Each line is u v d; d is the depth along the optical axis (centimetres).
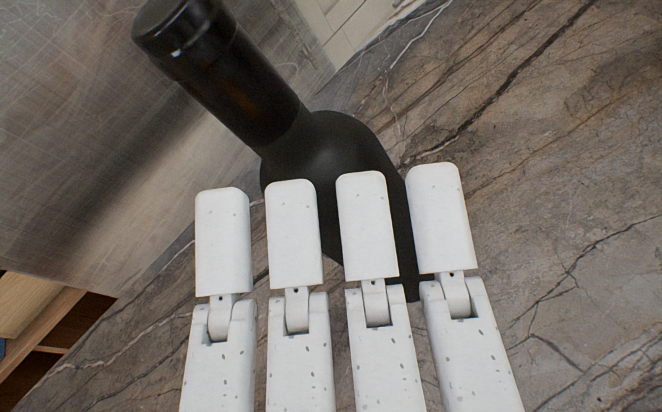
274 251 9.4
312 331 8.6
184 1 10.4
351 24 73.5
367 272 9.1
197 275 9.4
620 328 23.6
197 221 9.8
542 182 30.0
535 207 29.4
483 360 7.9
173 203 62.4
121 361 43.2
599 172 28.4
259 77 12.8
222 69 11.8
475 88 37.4
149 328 43.6
